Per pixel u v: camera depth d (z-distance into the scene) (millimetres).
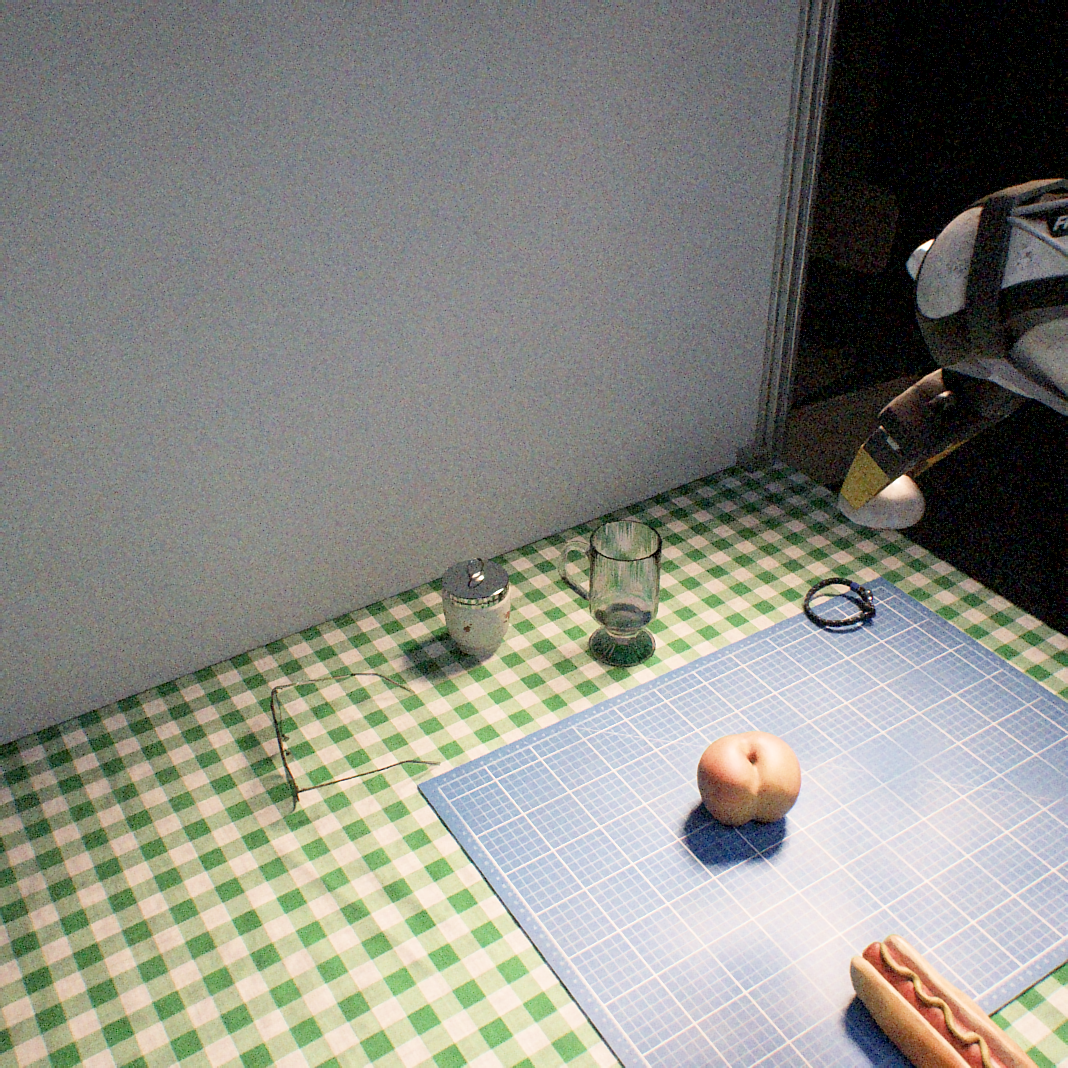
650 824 1075
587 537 1454
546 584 1377
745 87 1291
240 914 1004
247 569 1234
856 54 3683
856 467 851
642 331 1379
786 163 1370
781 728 1173
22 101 912
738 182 1351
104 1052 902
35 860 1055
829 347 3909
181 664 1245
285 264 1095
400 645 1291
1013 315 583
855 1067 880
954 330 617
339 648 1288
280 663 1269
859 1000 926
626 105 1217
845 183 2706
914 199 3885
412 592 1368
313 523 1252
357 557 1306
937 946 965
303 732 1182
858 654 1263
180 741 1175
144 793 1119
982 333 601
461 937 982
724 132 1305
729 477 1562
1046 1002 925
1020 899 1001
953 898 1003
